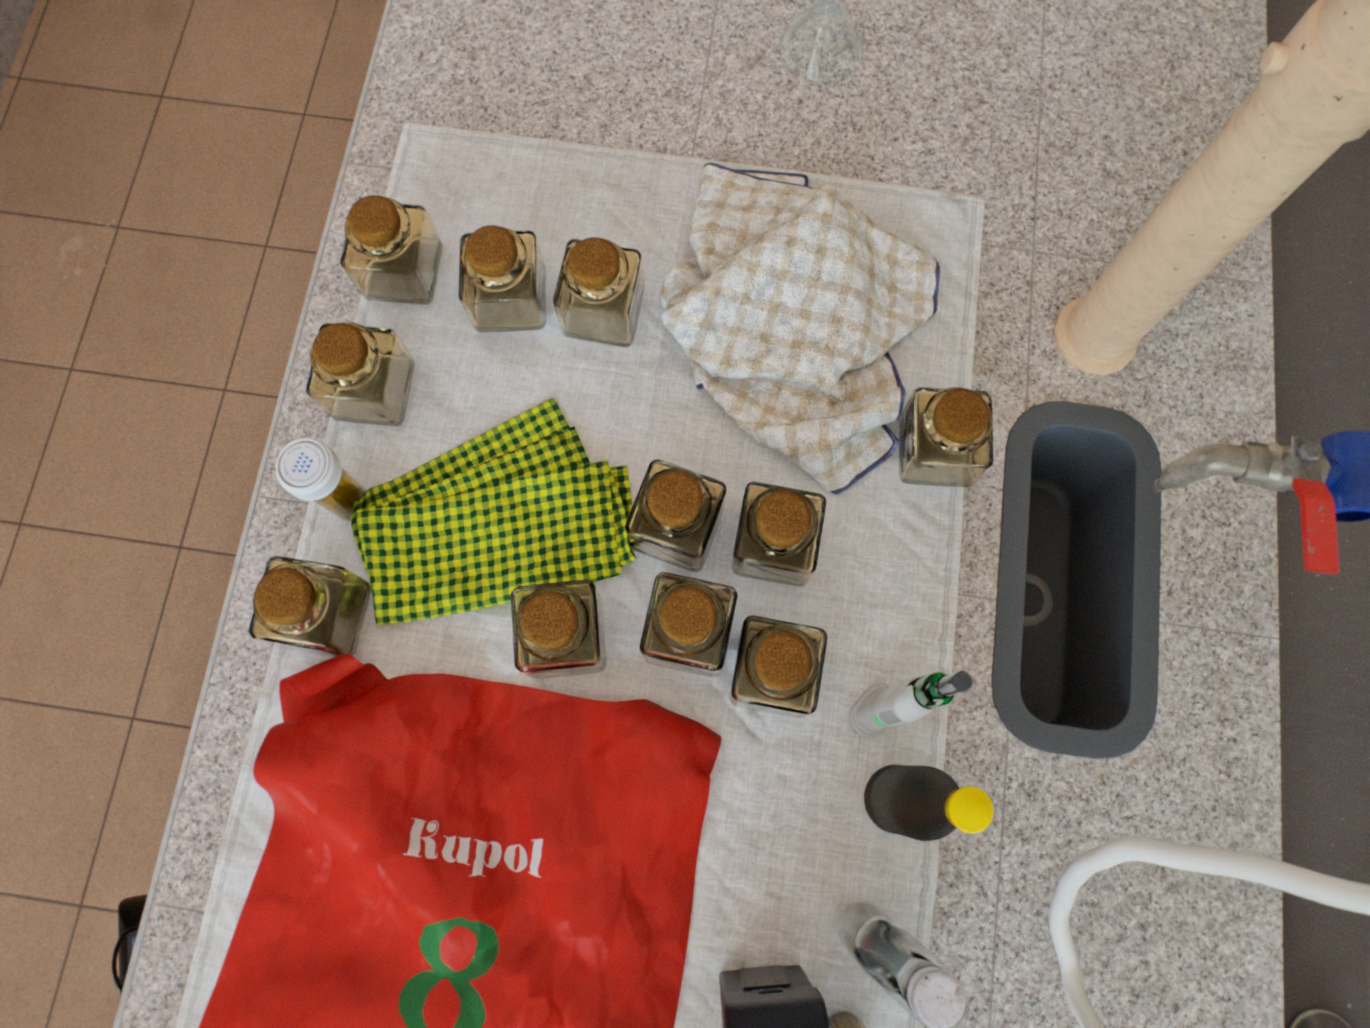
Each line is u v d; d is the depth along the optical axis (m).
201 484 1.619
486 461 0.705
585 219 0.760
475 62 0.799
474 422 0.716
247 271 1.722
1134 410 0.724
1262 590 0.690
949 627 0.679
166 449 1.635
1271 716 0.667
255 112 1.808
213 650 0.671
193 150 1.786
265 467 0.707
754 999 0.512
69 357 1.676
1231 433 0.720
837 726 0.661
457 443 0.711
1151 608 0.682
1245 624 0.683
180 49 1.843
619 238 0.756
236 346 1.685
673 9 0.814
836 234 0.696
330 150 1.788
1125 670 0.680
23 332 1.688
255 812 0.643
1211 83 0.801
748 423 0.695
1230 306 0.748
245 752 0.653
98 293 1.709
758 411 0.706
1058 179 0.775
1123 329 0.672
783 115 0.788
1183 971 0.624
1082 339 0.713
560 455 0.703
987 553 0.695
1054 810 0.649
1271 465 0.513
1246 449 0.518
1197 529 0.701
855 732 0.660
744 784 0.651
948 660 0.674
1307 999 0.712
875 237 0.729
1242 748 0.661
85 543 1.591
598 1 0.815
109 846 1.469
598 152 0.776
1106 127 0.788
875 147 0.781
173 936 0.623
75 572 1.578
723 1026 0.540
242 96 1.817
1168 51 0.808
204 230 1.743
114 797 1.488
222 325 1.695
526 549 0.681
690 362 0.709
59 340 1.685
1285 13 0.941
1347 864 0.737
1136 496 0.704
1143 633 0.678
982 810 0.465
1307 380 0.841
